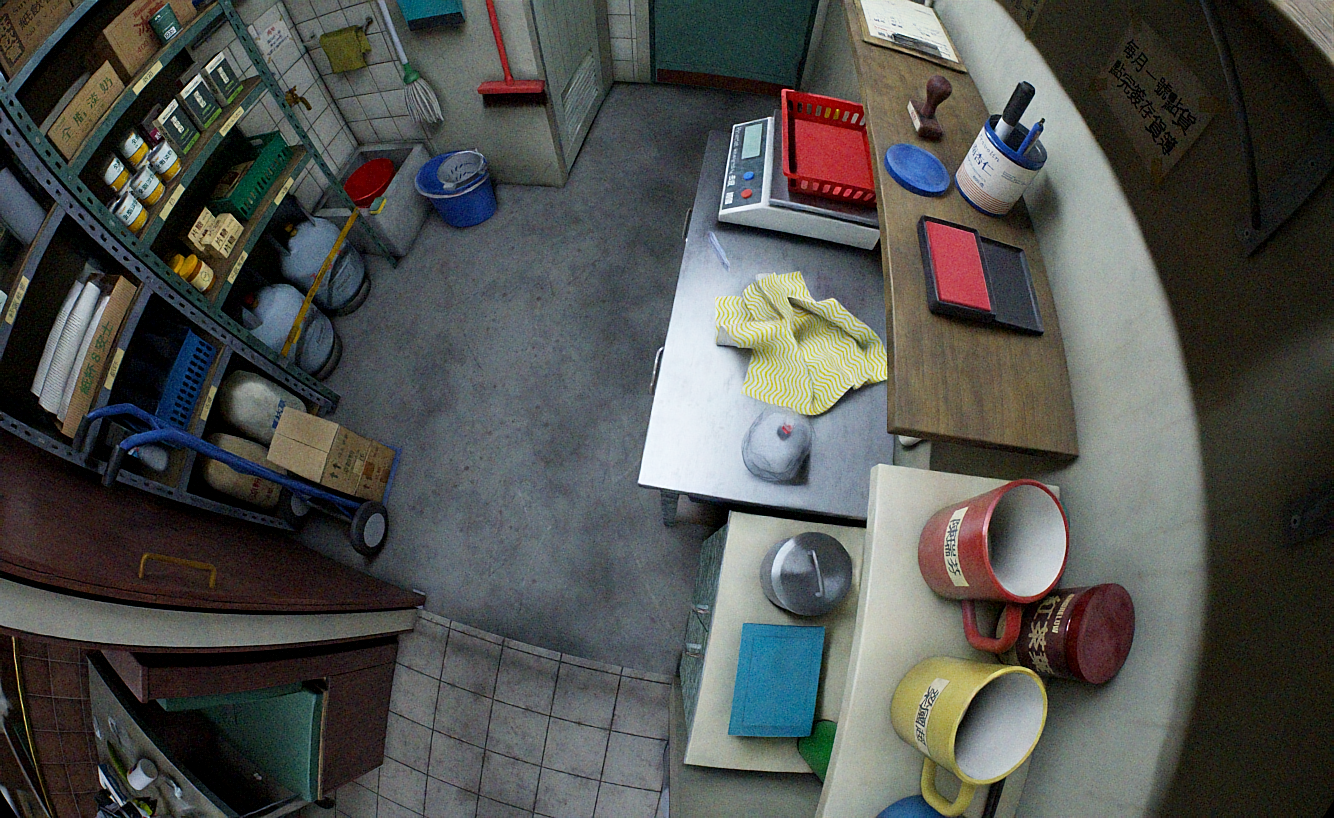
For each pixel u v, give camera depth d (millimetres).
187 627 471
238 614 612
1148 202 236
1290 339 102
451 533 1493
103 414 556
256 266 1449
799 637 602
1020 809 217
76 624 222
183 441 663
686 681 956
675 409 775
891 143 449
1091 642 195
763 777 607
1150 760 124
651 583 1446
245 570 769
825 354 806
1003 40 433
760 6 1857
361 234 1805
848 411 774
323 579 1059
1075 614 209
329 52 1266
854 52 543
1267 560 99
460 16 1199
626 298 1847
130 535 496
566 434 1636
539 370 1728
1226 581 129
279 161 1135
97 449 738
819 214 841
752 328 767
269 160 1089
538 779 1169
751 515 738
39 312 461
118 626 311
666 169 2129
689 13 1964
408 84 1467
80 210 428
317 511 1497
